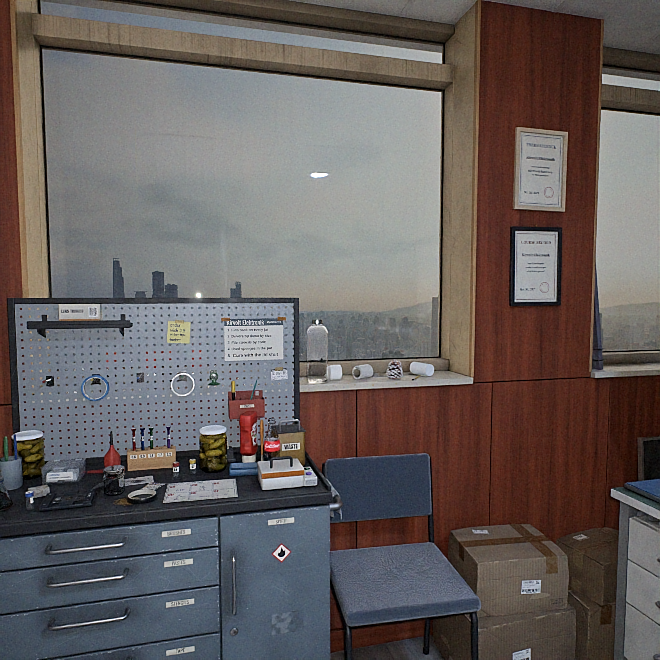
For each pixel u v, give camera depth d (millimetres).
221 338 1832
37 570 1300
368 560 1846
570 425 2296
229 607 1431
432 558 1860
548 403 2259
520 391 2219
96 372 1735
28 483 1551
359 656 2048
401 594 1634
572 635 1914
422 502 1967
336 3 2076
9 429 1730
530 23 2112
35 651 1312
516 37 2100
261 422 1722
